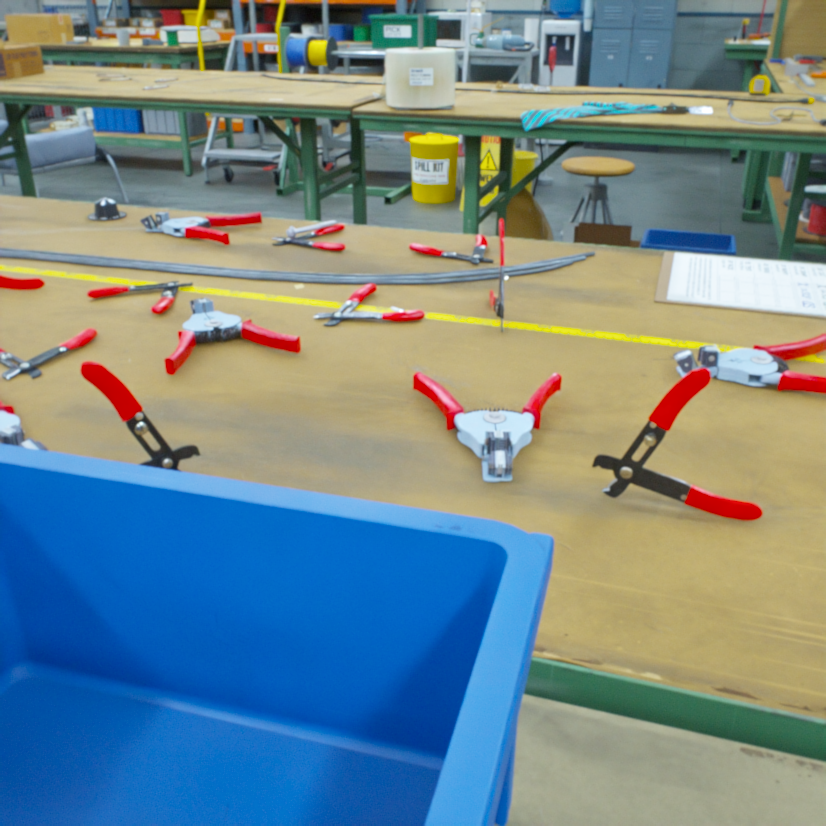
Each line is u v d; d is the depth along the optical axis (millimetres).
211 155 5705
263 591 395
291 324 989
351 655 398
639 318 1011
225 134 6510
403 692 400
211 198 5505
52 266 1190
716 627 523
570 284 1126
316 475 684
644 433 623
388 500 652
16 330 969
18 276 1149
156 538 399
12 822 381
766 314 1025
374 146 5844
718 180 6068
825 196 3556
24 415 778
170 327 979
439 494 659
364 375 860
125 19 7944
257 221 1383
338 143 5913
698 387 592
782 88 3430
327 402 804
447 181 5360
